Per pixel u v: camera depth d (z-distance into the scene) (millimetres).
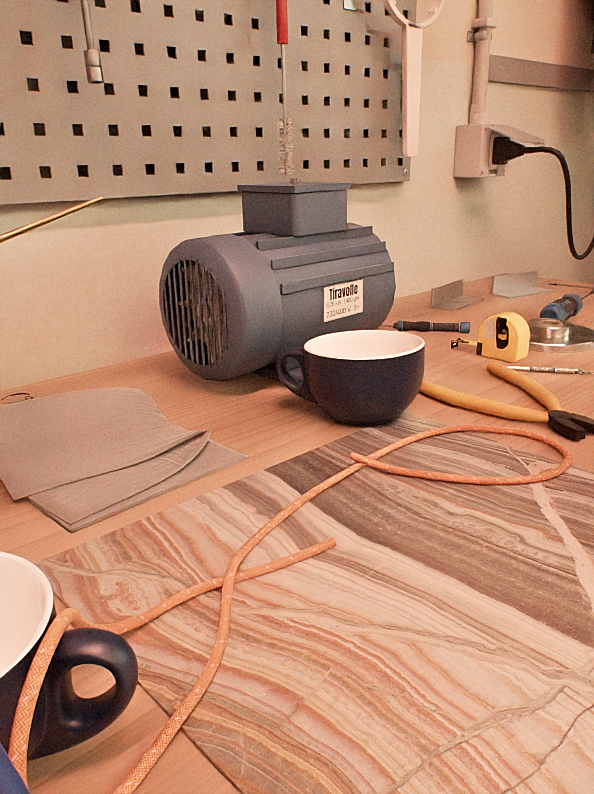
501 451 503
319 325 654
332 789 237
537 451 509
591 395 623
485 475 466
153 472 473
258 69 763
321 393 544
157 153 703
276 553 379
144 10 657
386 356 516
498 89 1115
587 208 1439
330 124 858
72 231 680
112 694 237
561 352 756
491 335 732
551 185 1311
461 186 1111
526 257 1313
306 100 844
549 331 781
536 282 1111
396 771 244
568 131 1305
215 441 537
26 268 657
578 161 1361
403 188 1012
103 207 696
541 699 275
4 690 209
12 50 585
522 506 425
